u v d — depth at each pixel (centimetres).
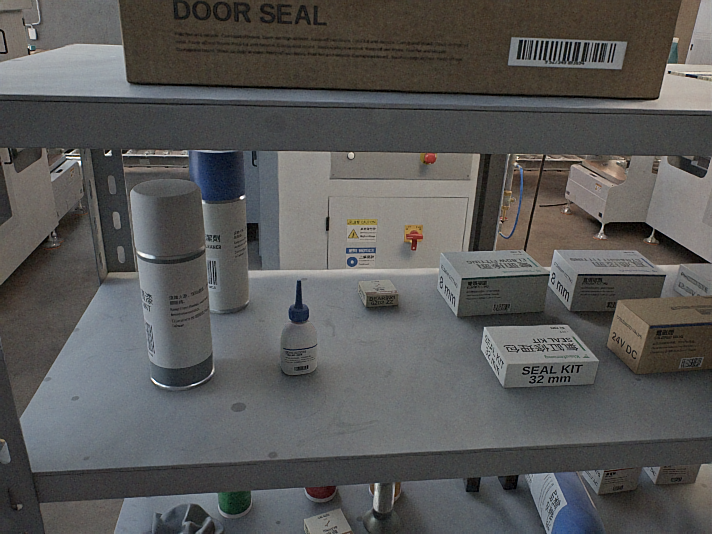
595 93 45.7
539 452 54.6
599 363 67.4
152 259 53.8
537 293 77.0
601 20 43.5
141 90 40.4
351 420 56.4
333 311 76.0
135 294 78.0
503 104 41.3
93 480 49.8
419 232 218.0
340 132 40.4
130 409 56.6
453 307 76.9
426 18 42.4
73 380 60.4
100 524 191.3
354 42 42.7
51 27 733.8
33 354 277.8
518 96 45.3
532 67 44.5
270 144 40.2
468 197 215.6
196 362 59.1
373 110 40.1
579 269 77.6
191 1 40.7
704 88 55.5
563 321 76.1
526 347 64.1
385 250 219.8
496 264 78.0
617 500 94.3
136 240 54.1
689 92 52.2
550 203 526.5
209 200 68.3
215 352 66.2
